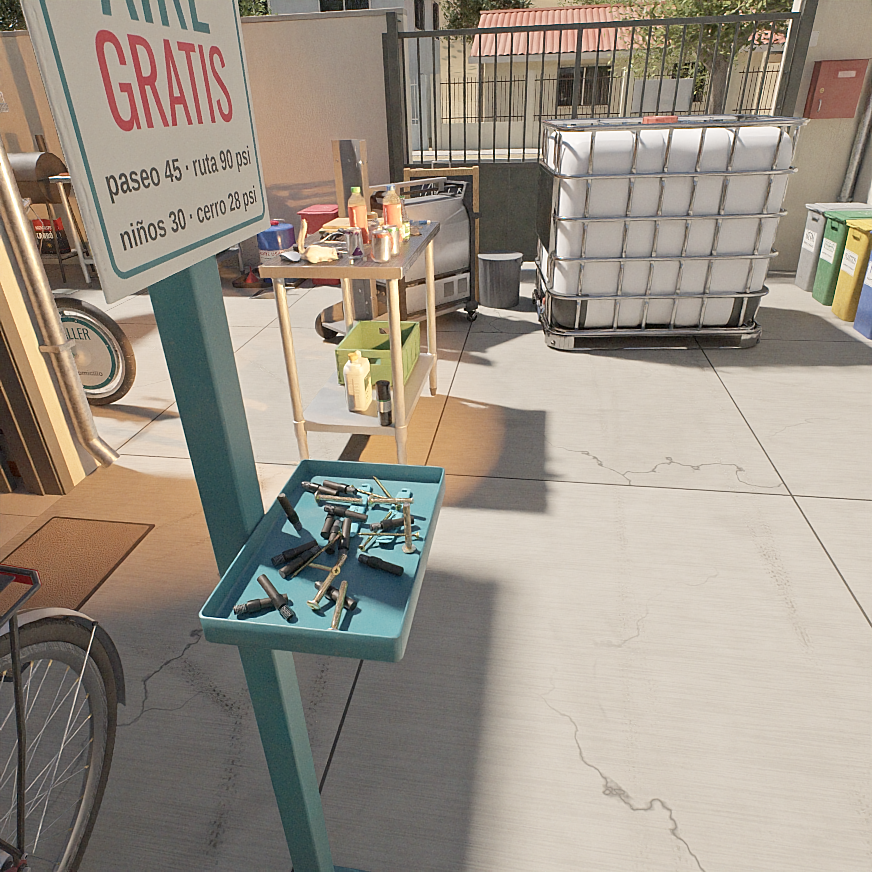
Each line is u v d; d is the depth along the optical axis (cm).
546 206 359.4
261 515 73.0
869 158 449.8
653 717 148.7
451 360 355.6
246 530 69.6
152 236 48.5
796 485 233.5
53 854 125.2
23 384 220.1
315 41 484.6
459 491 236.8
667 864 120.2
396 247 216.8
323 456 263.4
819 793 131.4
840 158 465.3
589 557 200.8
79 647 109.2
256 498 71.4
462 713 151.3
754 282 341.2
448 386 323.6
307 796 94.9
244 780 137.9
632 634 171.7
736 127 302.5
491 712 151.3
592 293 347.9
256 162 65.6
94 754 120.7
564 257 338.6
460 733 146.5
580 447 263.5
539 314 399.0
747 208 322.5
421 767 139.3
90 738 120.1
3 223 209.1
